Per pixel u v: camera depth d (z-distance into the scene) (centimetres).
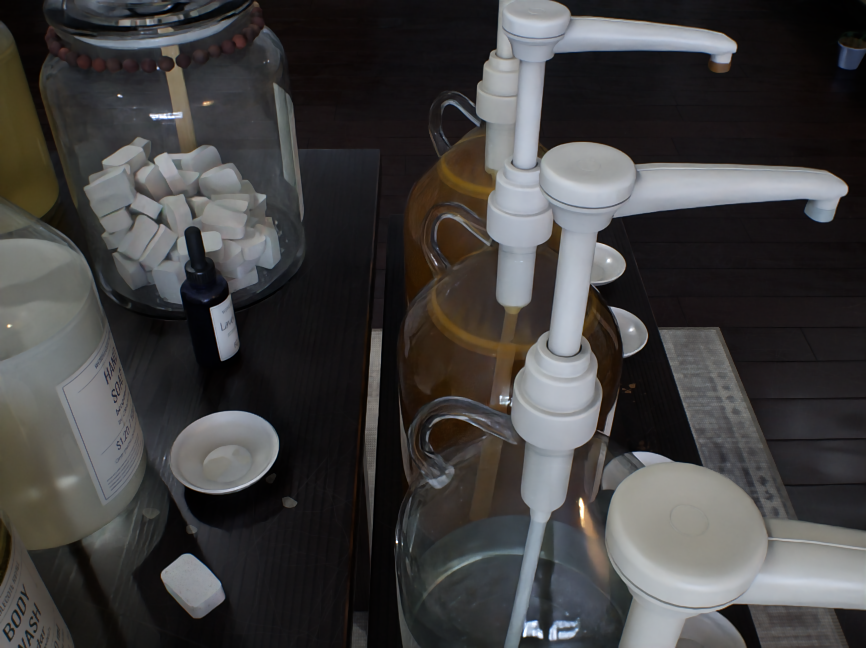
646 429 78.7
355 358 72.8
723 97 316.9
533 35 45.2
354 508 60.7
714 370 200.8
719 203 34.0
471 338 55.3
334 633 53.0
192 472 61.6
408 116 303.2
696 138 291.5
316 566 56.8
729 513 20.2
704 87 323.6
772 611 151.7
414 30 366.8
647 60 343.0
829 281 228.8
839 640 147.3
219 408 68.2
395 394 82.2
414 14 381.8
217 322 68.5
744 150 285.2
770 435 185.5
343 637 52.9
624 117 303.3
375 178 95.9
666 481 20.9
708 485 20.8
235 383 70.4
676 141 289.7
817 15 386.1
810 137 292.9
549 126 297.6
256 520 59.7
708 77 331.0
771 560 19.7
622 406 81.0
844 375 200.2
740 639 60.1
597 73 332.7
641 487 20.7
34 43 357.9
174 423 66.9
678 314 217.7
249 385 70.2
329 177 96.1
